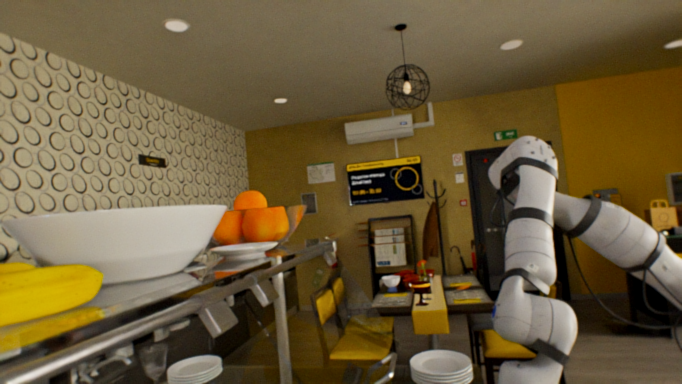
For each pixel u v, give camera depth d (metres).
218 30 2.835
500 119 5.208
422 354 1.144
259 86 4.101
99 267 0.429
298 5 2.603
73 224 0.396
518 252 0.577
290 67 3.665
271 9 2.620
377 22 2.943
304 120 5.726
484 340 2.556
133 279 0.460
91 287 0.334
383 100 5.067
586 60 4.226
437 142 5.387
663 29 3.553
